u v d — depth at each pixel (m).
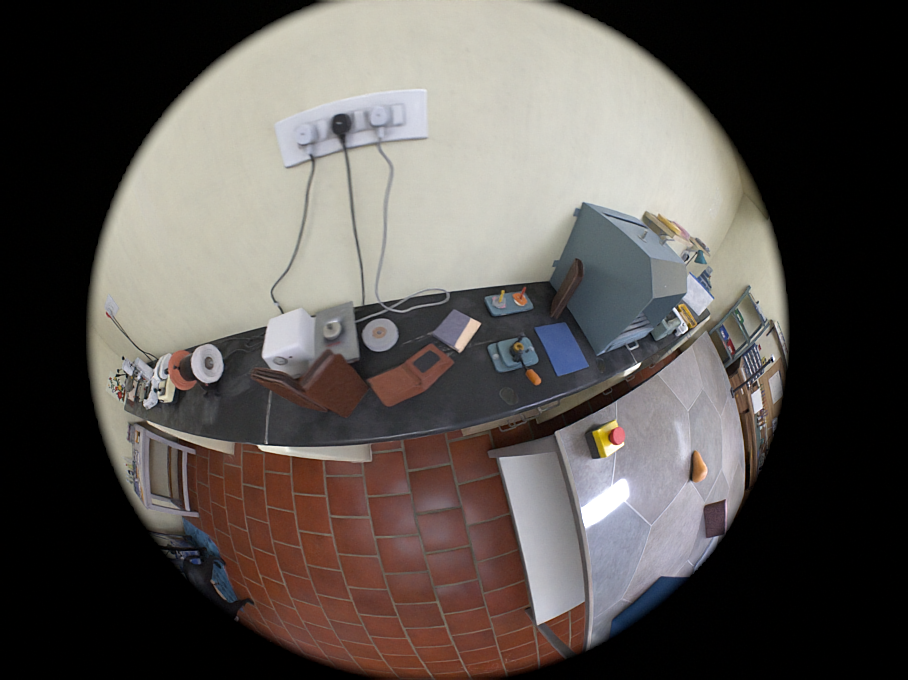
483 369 0.518
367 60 0.127
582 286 0.552
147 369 0.316
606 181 0.378
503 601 0.456
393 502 0.899
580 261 0.508
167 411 0.337
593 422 0.386
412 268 0.572
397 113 0.233
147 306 0.261
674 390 0.394
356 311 0.625
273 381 0.303
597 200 0.437
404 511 0.870
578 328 0.592
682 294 0.368
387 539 0.759
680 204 0.379
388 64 0.145
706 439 0.244
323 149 0.258
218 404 0.419
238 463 0.879
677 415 0.342
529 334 0.580
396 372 0.484
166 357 0.360
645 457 0.303
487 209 0.456
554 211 0.473
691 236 0.534
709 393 0.342
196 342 0.536
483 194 0.420
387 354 0.545
